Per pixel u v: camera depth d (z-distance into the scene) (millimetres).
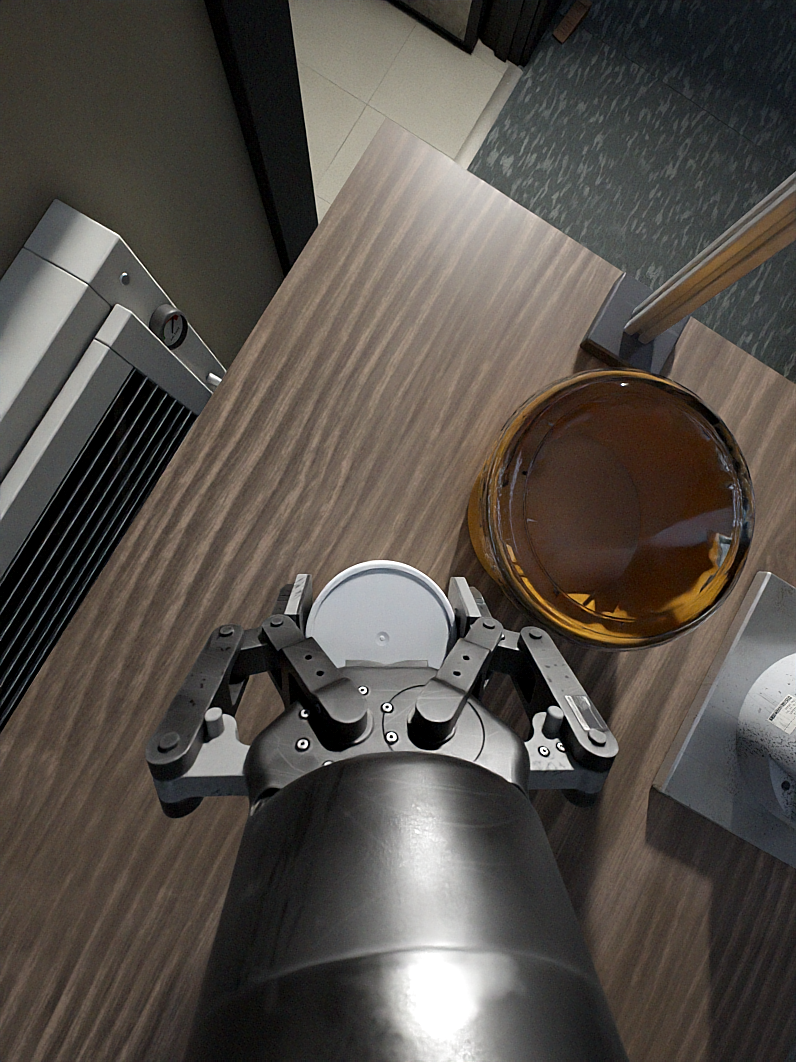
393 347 272
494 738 115
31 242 243
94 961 245
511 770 106
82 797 247
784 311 1159
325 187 1051
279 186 408
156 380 326
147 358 304
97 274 248
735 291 1147
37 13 198
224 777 107
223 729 119
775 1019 282
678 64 1152
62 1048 242
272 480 262
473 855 66
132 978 246
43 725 246
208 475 259
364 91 1068
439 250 277
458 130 1088
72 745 247
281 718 118
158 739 108
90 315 258
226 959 62
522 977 54
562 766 115
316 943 56
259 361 264
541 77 1113
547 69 1116
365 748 110
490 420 276
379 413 270
